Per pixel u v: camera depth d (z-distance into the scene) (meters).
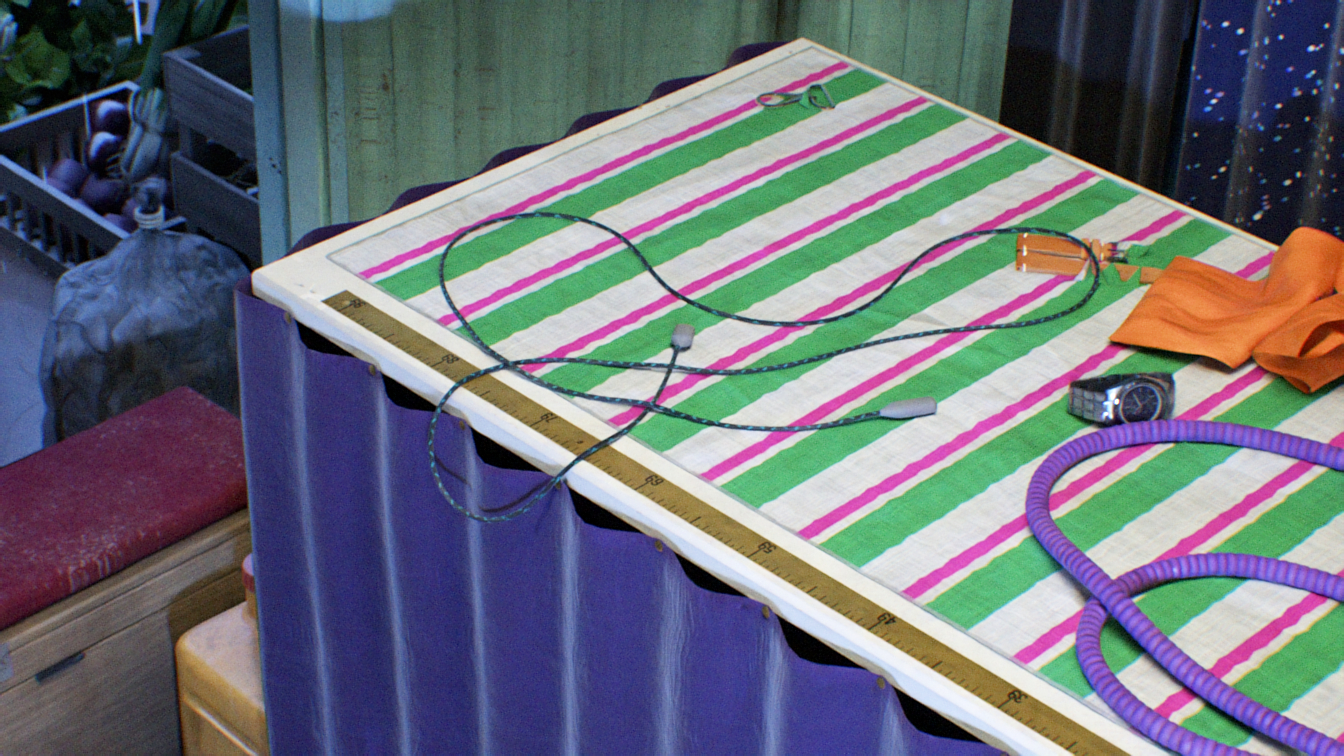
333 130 2.523
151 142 3.354
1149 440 1.792
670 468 1.758
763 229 2.024
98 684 2.562
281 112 2.669
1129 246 2.008
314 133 2.544
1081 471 1.768
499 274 1.957
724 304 1.931
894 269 1.981
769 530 1.704
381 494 1.923
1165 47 2.252
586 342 1.881
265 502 2.043
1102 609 1.621
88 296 2.975
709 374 1.852
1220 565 1.667
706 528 1.701
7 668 2.463
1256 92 2.207
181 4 3.148
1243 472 1.773
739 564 1.673
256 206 3.155
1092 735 1.544
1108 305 1.949
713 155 2.122
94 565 2.508
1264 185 2.237
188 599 2.606
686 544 1.699
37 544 2.518
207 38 3.214
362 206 2.567
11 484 2.598
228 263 3.090
